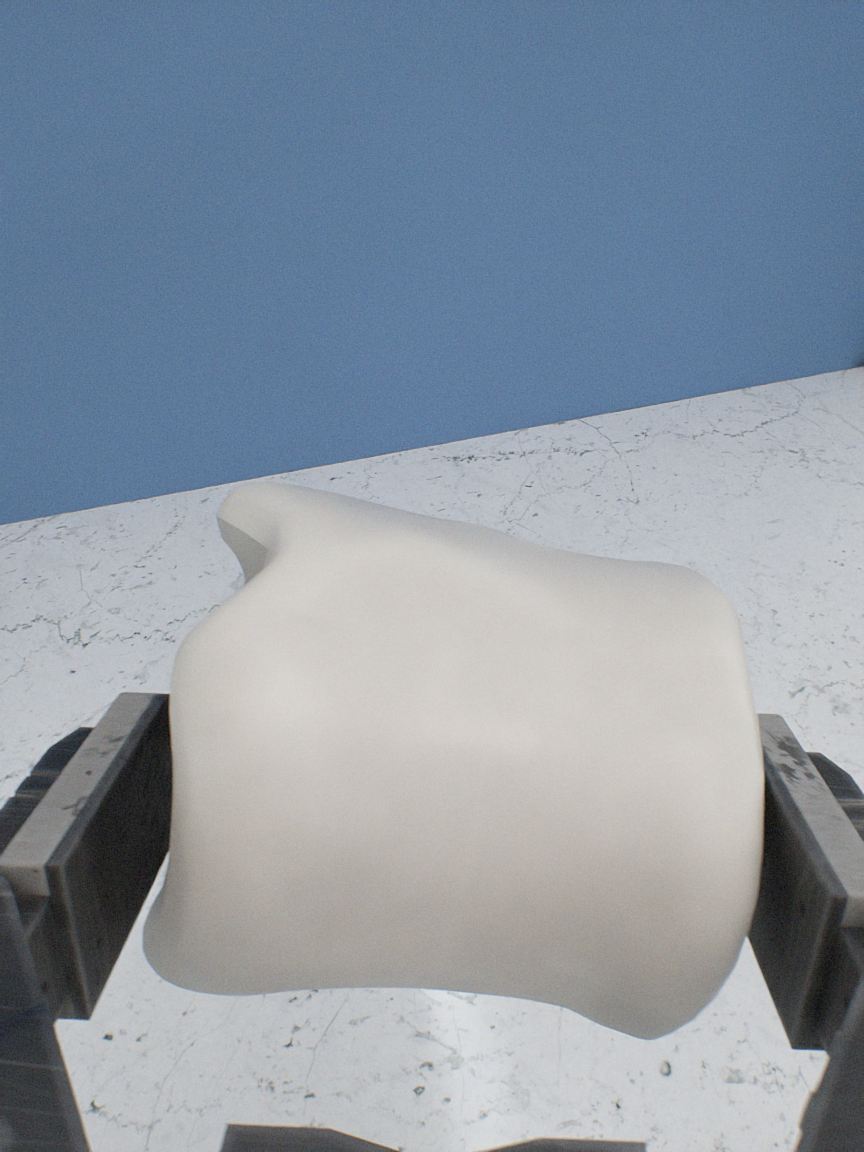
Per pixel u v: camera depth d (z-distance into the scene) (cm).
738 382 81.1
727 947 9.6
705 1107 39.7
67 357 62.5
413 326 68.0
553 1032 42.2
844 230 72.3
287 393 69.3
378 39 53.5
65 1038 42.7
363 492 72.5
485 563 11.0
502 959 10.3
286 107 54.8
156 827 11.4
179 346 64.1
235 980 10.3
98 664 59.9
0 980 7.1
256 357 66.4
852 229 72.4
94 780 9.8
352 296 64.9
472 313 68.6
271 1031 42.6
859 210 71.3
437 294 66.6
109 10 49.0
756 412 78.9
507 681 10.0
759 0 57.7
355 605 10.1
